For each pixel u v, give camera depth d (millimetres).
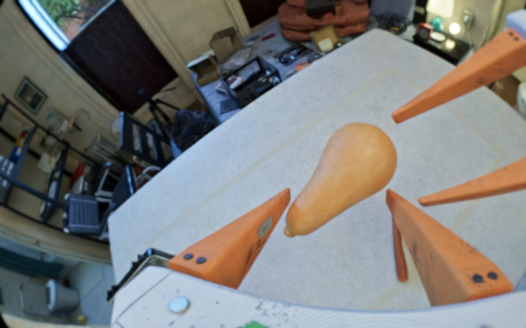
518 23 56
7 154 766
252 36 1825
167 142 1507
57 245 976
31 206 889
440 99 119
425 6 1098
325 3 1333
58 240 1013
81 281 1629
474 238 340
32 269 1144
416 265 79
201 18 1695
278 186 578
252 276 471
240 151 683
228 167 665
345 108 644
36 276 1252
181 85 2265
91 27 1208
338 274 418
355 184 139
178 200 661
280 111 721
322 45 1336
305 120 667
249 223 106
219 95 1459
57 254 971
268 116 726
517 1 678
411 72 640
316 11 1372
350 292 390
